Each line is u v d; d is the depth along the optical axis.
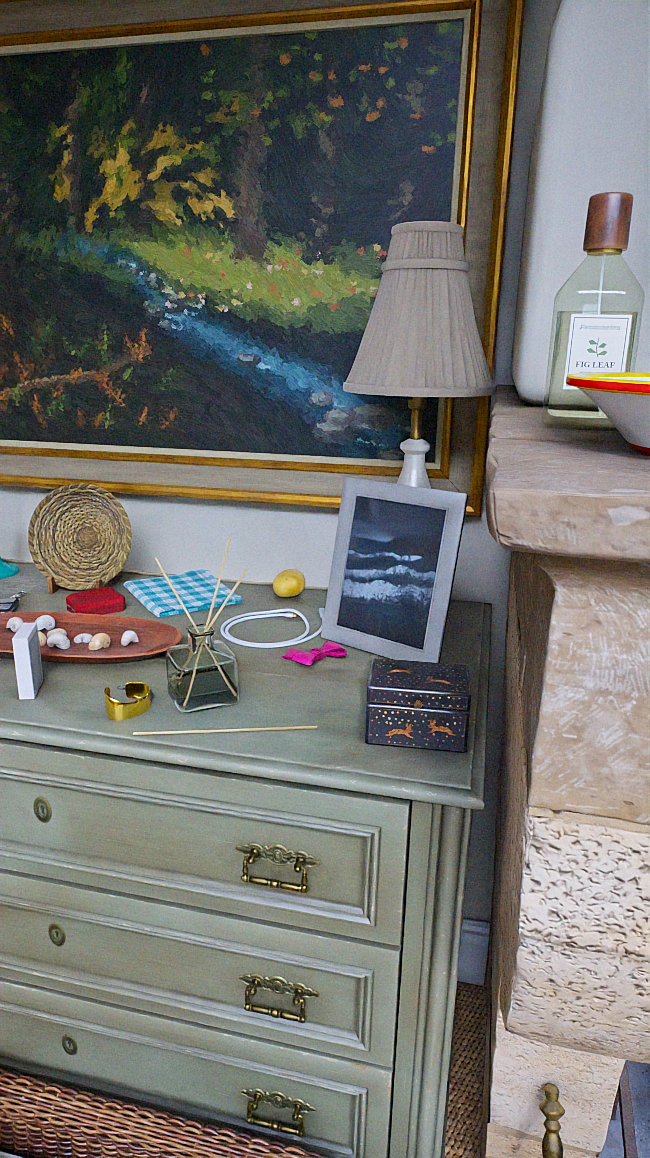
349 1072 1.000
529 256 0.802
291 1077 1.022
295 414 1.444
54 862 1.004
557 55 0.732
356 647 1.193
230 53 1.283
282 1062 1.021
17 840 1.018
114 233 1.422
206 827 0.936
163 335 1.459
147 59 1.317
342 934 0.938
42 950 1.072
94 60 1.338
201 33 1.278
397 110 1.249
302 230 1.341
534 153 0.919
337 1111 1.029
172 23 1.275
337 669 1.120
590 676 0.428
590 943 0.484
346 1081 1.001
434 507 1.102
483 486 1.372
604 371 0.595
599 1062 0.887
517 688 0.702
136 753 0.901
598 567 0.389
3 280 1.503
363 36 1.229
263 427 1.467
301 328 1.393
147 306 1.449
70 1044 1.126
